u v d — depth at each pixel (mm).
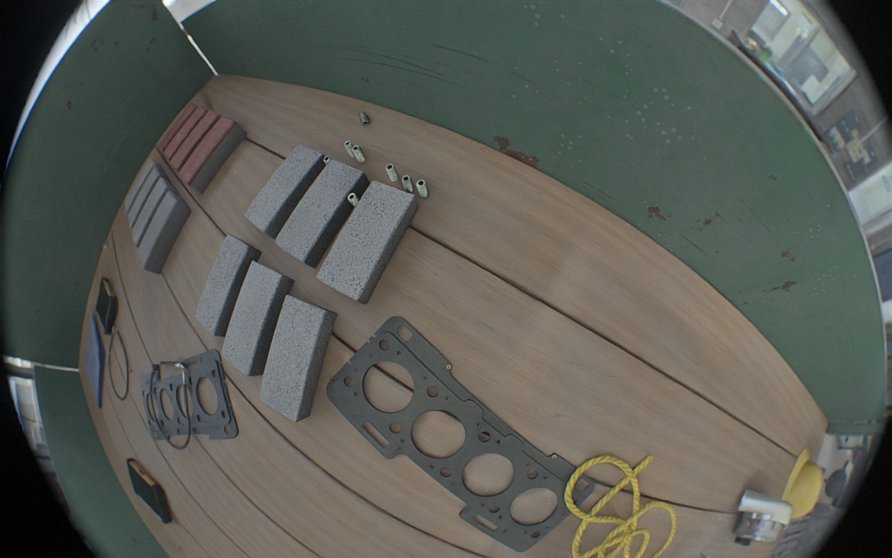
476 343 372
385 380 361
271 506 293
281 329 343
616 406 336
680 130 216
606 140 306
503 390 353
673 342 356
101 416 286
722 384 325
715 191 241
